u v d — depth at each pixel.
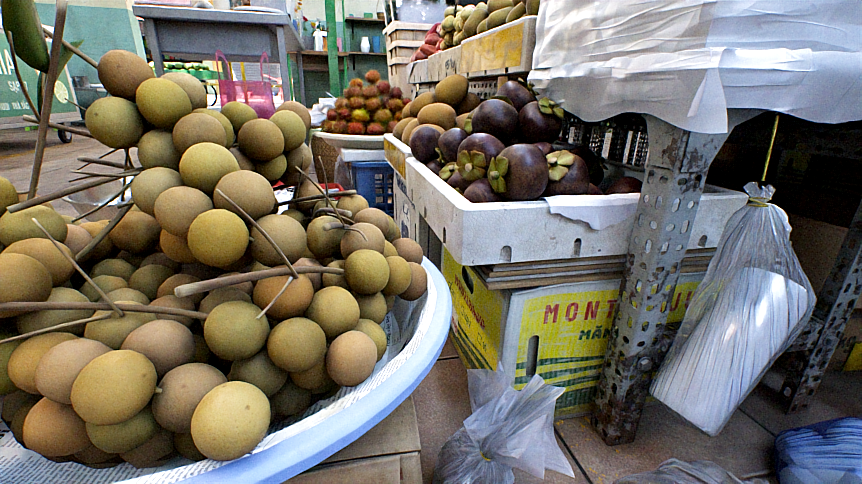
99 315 0.229
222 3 1.693
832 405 0.626
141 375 0.191
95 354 0.205
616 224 0.477
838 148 1.393
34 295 0.219
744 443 0.551
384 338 0.284
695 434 0.566
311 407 0.305
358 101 1.163
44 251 0.244
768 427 0.579
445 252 0.771
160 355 0.215
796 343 0.551
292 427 0.213
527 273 0.486
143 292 0.303
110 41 4.568
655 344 0.494
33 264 0.221
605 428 0.545
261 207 0.251
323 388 0.289
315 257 0.357
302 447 0.201
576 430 0.568
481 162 0.493
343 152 1.129
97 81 4.672
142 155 0.278
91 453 0.233
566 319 0.523
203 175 0.252
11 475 0.254
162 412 0.201
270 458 0.194
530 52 0.654
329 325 0.252
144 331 0.218
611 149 1.973
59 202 1.621
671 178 0.414
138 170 0.290
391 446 0.289
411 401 0.328
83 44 4.528
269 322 0.262
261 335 0.228
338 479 0.270
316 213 0.408
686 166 0.407
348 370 0.235
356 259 0.281
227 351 0.218
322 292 0.261
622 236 0.486
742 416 0.600
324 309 0.252
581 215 0.455
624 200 0.464
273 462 0.193
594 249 0.484
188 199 0.238
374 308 0.298
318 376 0.254
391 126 1.145
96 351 0.207
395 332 0.398
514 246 0.459
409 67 1.570
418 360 0.266
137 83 0.277
